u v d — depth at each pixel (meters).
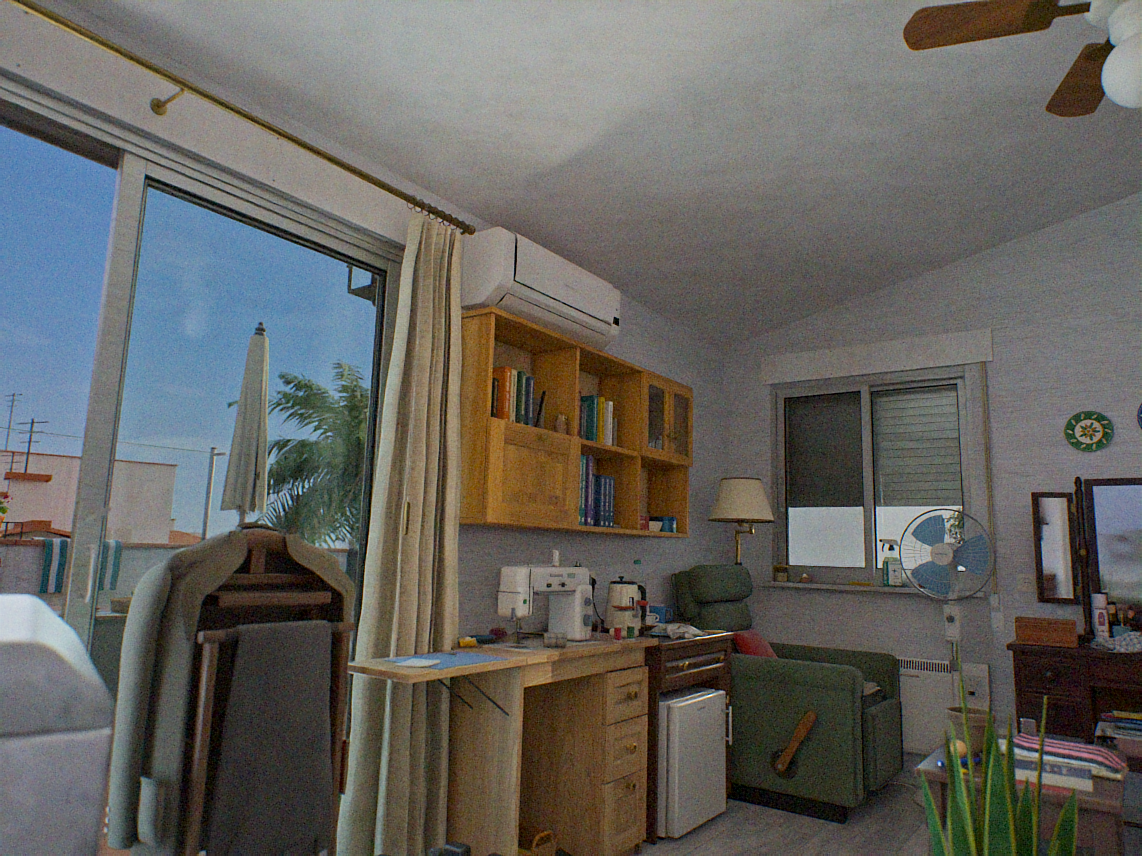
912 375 4.131
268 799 1.728
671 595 4.053
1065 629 3.221
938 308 4.100
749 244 3.558
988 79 2.680
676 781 2.960
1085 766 1.823
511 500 2.689
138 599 1.702
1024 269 3.889
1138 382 3.550
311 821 1.803
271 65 2.146
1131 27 1.852
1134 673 3.062
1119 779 1.772
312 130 2.411
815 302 4.321
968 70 2.619
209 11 1.952
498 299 2.870
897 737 3.614
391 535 2.429
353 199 2.496
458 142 2.574
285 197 2.321
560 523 2.896
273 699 1.767
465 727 2.458
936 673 3.790
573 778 2.730
